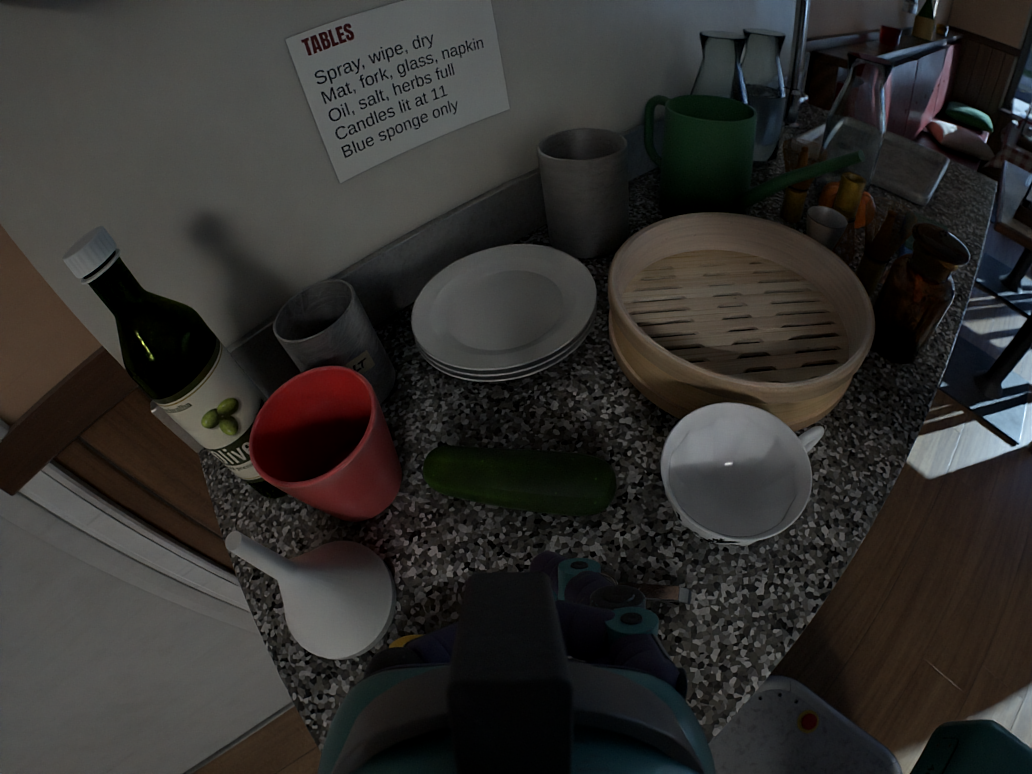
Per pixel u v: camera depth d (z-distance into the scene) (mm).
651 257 480
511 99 456
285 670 276
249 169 326
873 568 1006
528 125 492
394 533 345
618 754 51
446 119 421
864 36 973
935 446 1186
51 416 296
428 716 52
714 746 654
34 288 254
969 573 911
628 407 393
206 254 339
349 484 293
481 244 543
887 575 983
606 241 513
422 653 88
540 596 64
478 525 342
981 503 1025
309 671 276
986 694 693
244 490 386
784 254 452
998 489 1034
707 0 529
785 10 655
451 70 390
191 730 740
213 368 275
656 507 332
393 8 315
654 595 279
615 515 333
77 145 214
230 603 610
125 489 407
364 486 309
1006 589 843
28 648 371
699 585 289
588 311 429
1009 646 745
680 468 313
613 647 96
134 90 223
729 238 477
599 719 53
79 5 158
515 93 454
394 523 350
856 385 371
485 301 476
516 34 406
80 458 350
